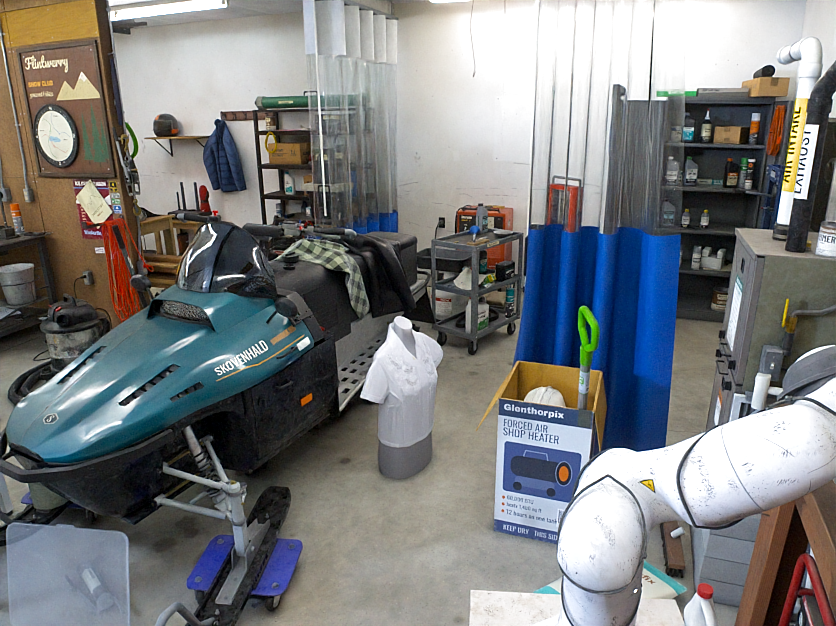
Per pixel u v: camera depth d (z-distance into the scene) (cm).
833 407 67.3
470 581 225.5
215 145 653.5
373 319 349.5
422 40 560.0
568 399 264.2
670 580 215.8
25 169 457.2
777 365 183.5
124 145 428.9
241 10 575.3
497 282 450.7
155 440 199.8
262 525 240.7
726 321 226.0
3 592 217.8
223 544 232.8
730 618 204.7
